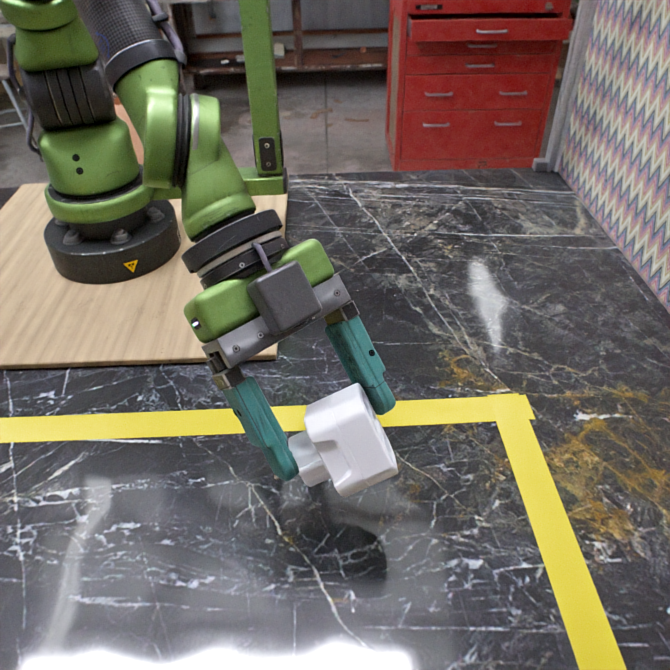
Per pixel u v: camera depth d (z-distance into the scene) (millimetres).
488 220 814
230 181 349
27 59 547
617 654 366
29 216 837
